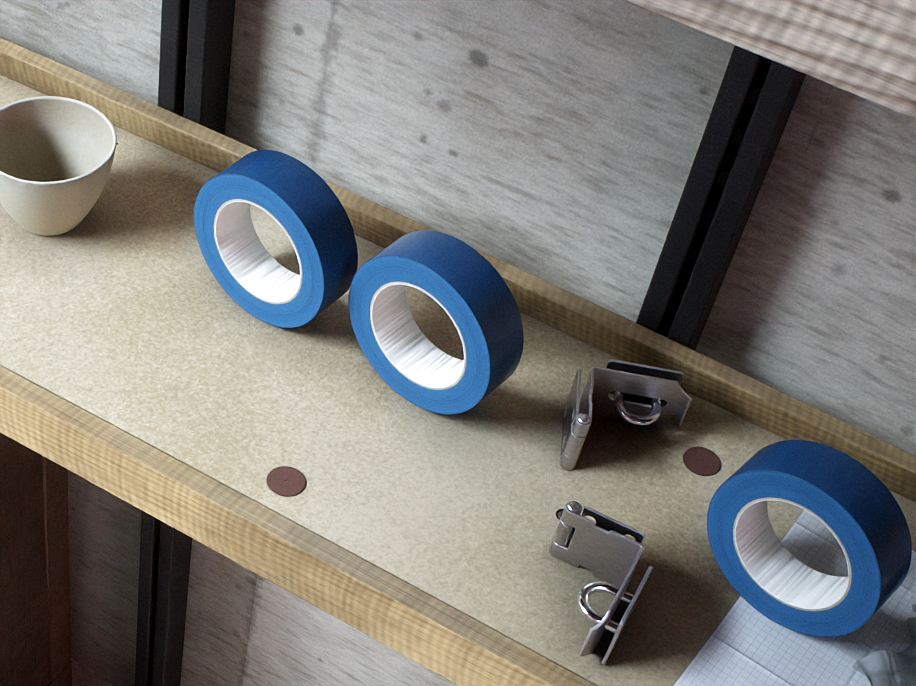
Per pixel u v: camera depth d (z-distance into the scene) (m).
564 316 1.119
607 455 1.063
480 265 1.002
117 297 1.143
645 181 1.077
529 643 0.972
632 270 1.134
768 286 1.074
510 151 1.128
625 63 1.024
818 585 0.969
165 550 1.670
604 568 0.992
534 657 0.965
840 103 0.953
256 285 1.123
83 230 1.185
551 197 1.134
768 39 0.537
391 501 1.036
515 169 1.136
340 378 1.100
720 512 0.966
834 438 1.049
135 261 1.165
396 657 1.633
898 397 1.070
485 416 1.081
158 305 1.139
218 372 1.101
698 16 0.547
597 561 0.991
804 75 0.944
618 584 0.995
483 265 1.003
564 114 1.079
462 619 0.981
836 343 1.071
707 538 1.022
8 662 1.795
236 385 1.094
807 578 0.976
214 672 1.870
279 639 1.740
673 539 1.022
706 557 1.013
